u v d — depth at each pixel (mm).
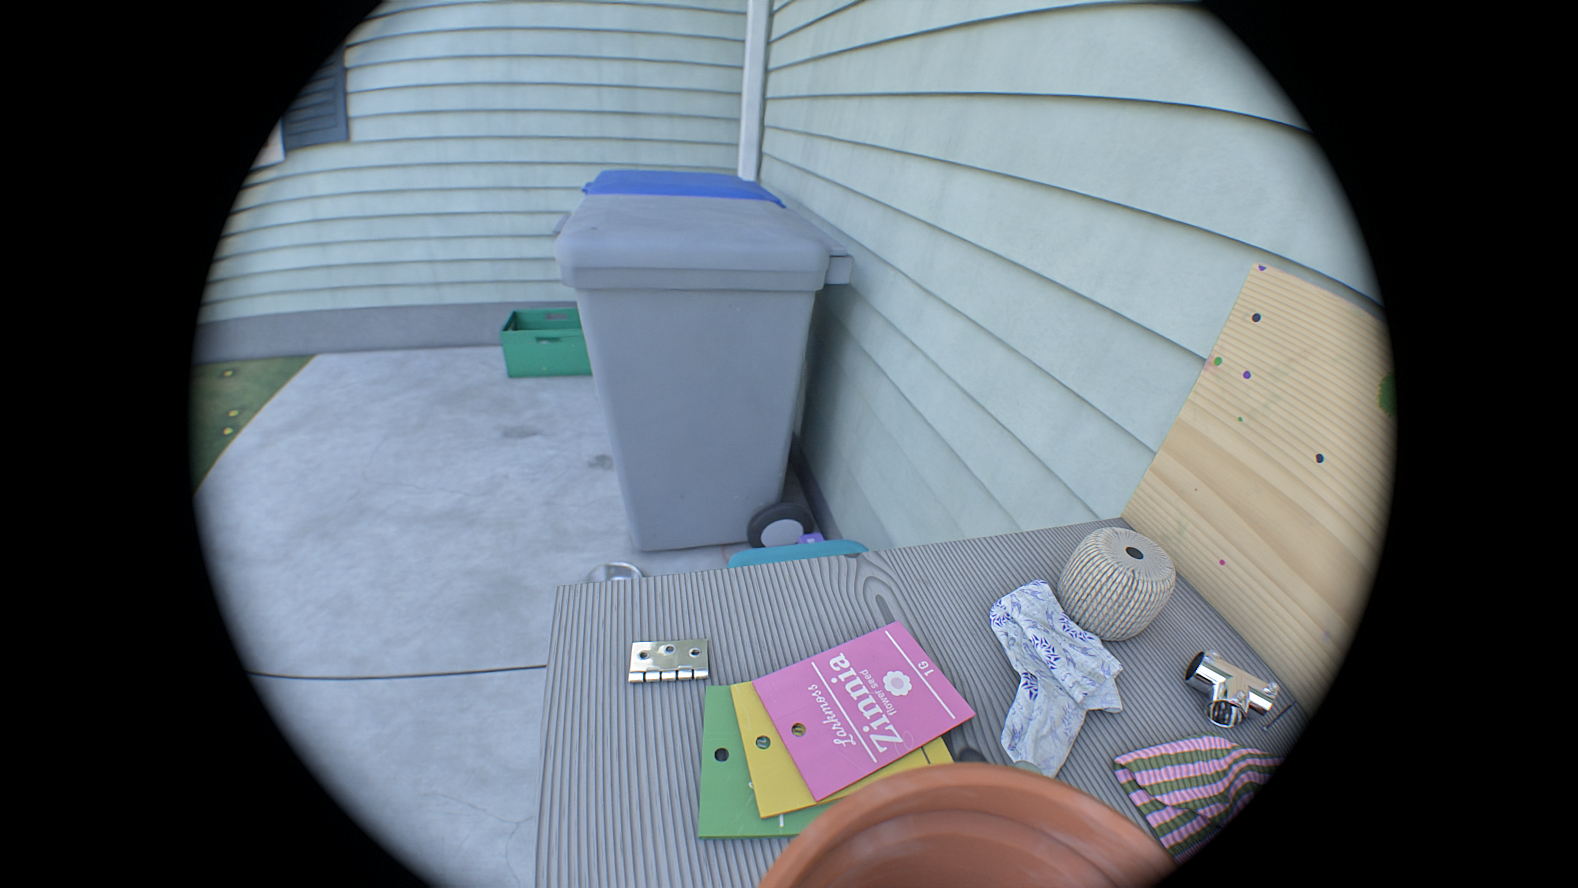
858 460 1351
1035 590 390
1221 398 403
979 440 839
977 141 781
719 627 366
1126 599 348
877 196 1139
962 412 884
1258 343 368
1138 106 506
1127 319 558
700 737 297
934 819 176
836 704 310
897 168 1055
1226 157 417
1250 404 378
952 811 178
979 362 827
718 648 351
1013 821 175
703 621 369
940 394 949
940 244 922
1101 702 320
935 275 934
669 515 1425
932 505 1001
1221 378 402
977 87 758
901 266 1053
